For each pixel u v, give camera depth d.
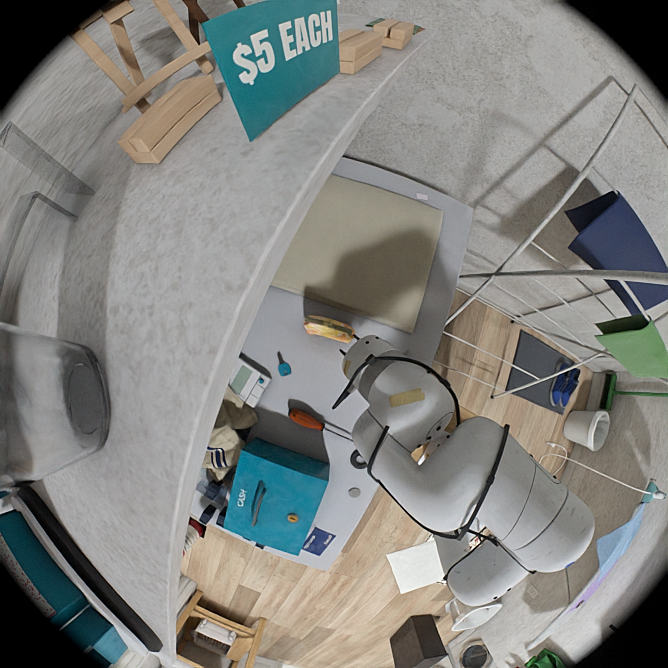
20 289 0.091
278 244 0.097
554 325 1.054
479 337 1.224
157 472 0.080
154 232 0.092
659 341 0.161
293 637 0.944
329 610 1.010
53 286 0.090
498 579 0.130
